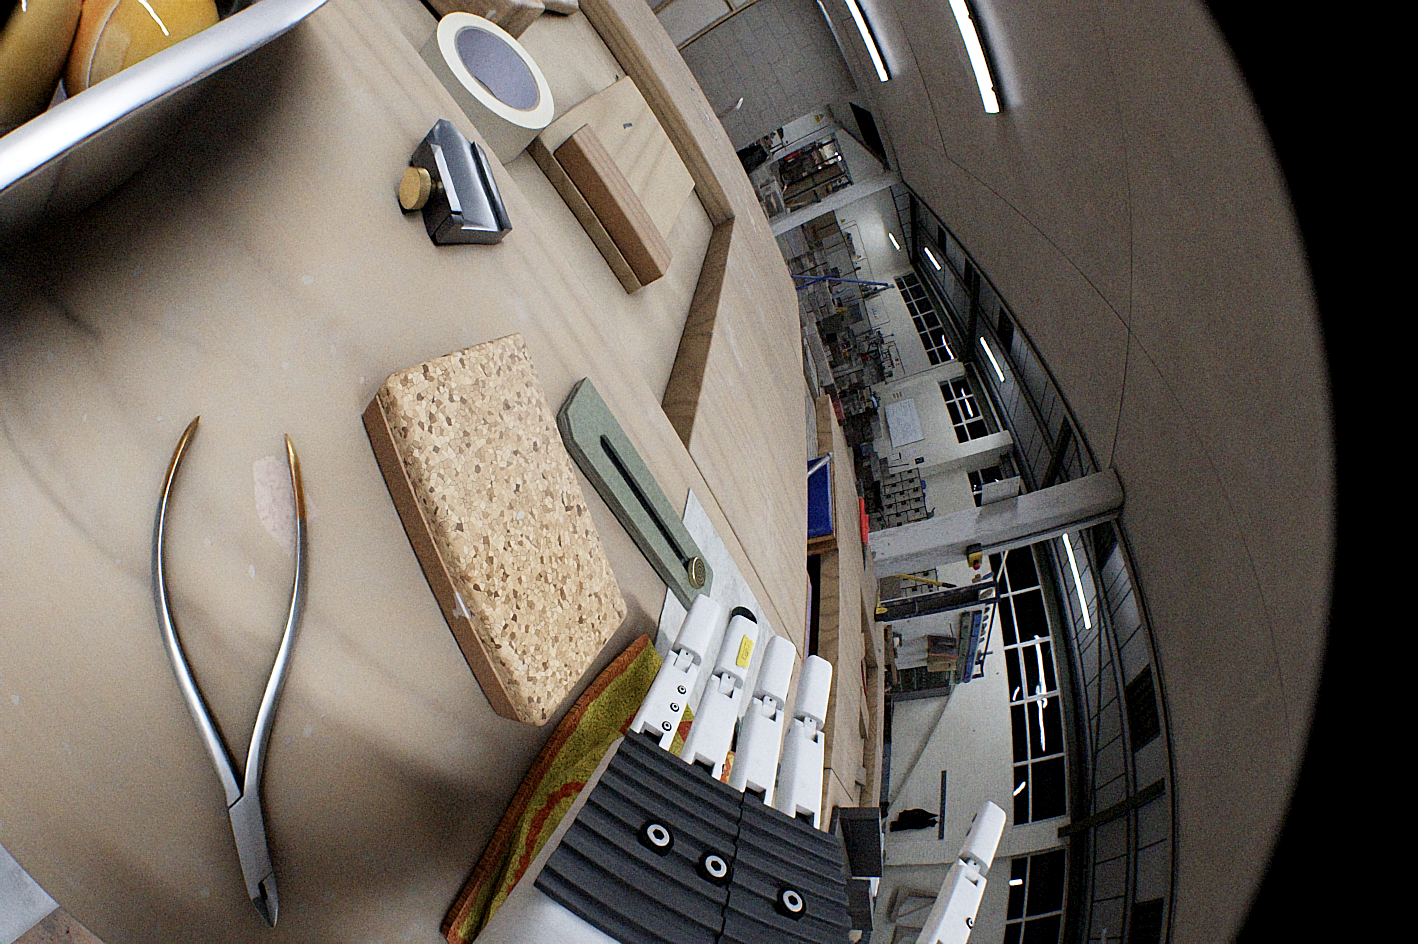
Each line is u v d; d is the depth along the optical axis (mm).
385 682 118
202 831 59
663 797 92
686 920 62
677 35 3899
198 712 65
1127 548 880
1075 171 674
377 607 121
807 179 9569
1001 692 5645
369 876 95
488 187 172
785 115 4152
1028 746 4698
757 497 408
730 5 3408
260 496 95
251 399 95
